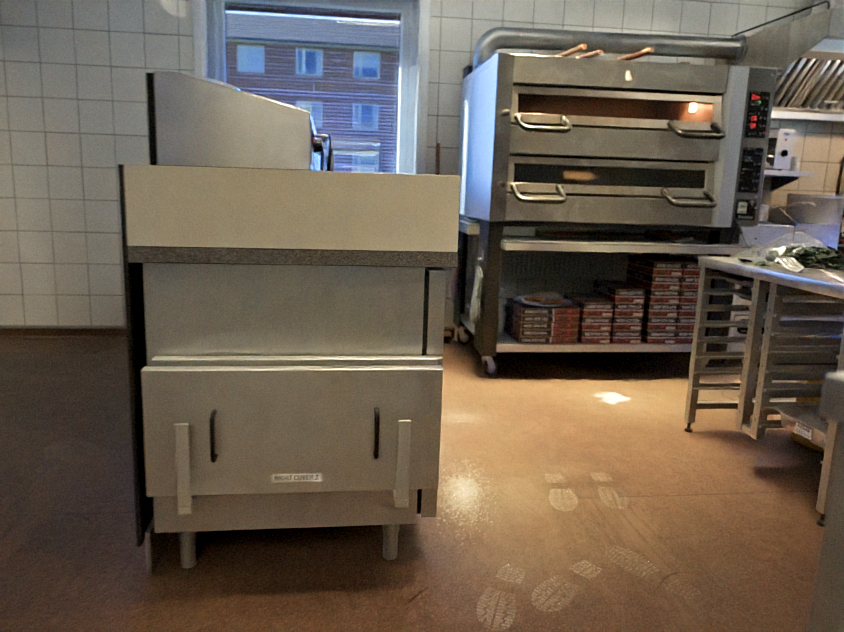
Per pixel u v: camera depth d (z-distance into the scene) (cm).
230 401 155.2
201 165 158.1
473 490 232.4
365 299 169.1
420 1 414.9
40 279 418.2
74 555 185.3
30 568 178.6
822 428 223.6
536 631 159.7
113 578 175.3
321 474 161.4
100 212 415.3
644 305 378.1
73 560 182.9
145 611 162.5
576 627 161.6
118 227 418.4
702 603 172.6
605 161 351.3
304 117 159.1
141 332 171.2
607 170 435.1
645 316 376.9
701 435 291.8
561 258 453.4
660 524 212.8
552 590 176.2
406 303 170.6
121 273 423.9
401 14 425.3
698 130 352.6
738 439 288.4
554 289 462.2
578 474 248.1
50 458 247.4
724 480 246.9
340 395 158.3
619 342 372.7
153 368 153.2
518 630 159.9
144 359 174.2
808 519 219.2
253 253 162.2
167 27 400.5
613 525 211.2
